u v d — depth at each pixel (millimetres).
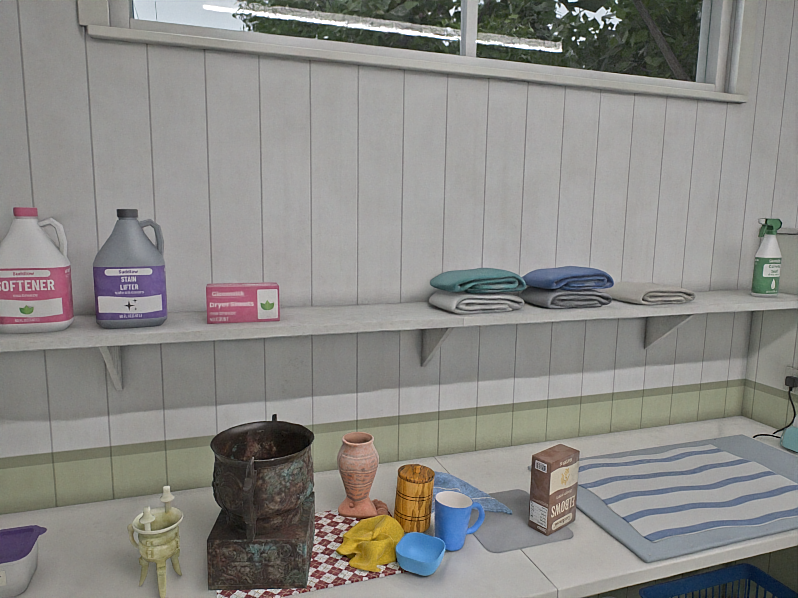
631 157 1894
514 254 1803
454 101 1666
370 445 1416
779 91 2061
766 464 1759
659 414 2096
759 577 2087
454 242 1730
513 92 1722
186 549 1294
